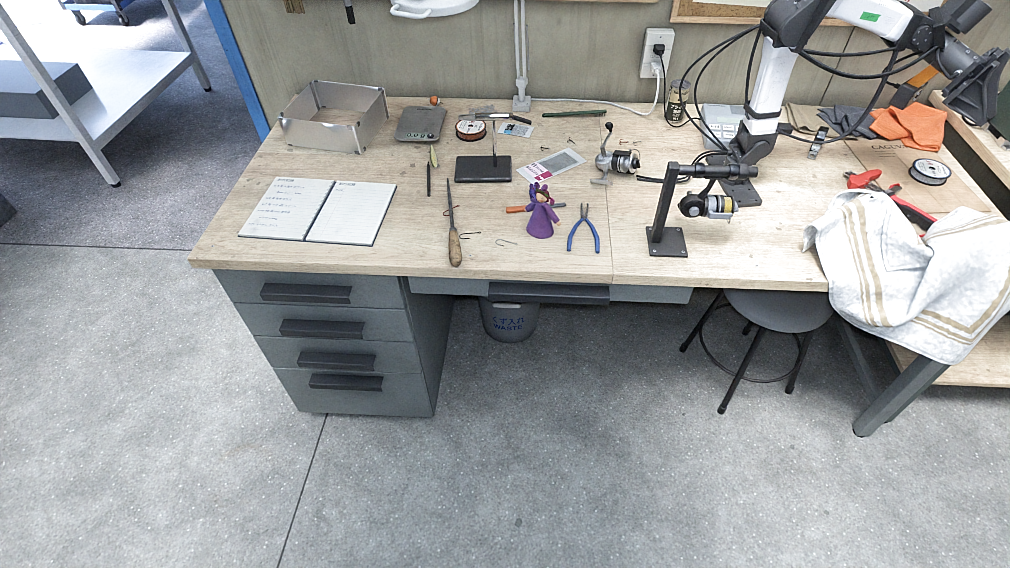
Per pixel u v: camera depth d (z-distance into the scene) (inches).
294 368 58.20
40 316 78.12
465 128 56.36
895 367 64.06
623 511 59.35
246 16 56.94
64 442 64.97
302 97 57.14
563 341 74.89
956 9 40.00
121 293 81.08
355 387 57.71
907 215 47.36
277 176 52.31
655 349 73.94
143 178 100.27
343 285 47.42
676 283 43.83
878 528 58.08
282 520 58.79
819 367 71.91
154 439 65.21
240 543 57.21
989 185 67.60
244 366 72.24
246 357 73.22
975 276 41.20
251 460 63.39
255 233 46.36
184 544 57.16
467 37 57.35
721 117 55.58
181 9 153.78
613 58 58.19
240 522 58.66
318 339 53.79
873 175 50.74
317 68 60.82
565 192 50.53
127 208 94.45
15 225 91.50
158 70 109.66
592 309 78.76
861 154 54.33
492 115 48.09
